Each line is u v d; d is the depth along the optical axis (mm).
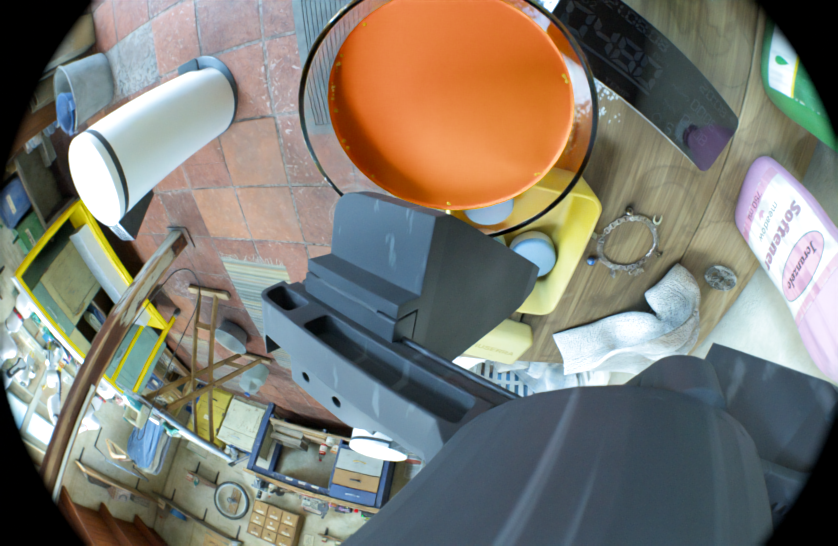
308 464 3148
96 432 1695
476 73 87
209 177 1174
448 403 59
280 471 3043
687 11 109
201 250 1526
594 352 370
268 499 2766
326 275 76
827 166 110
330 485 2539
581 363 378
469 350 372
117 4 479
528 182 112
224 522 2429
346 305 73
